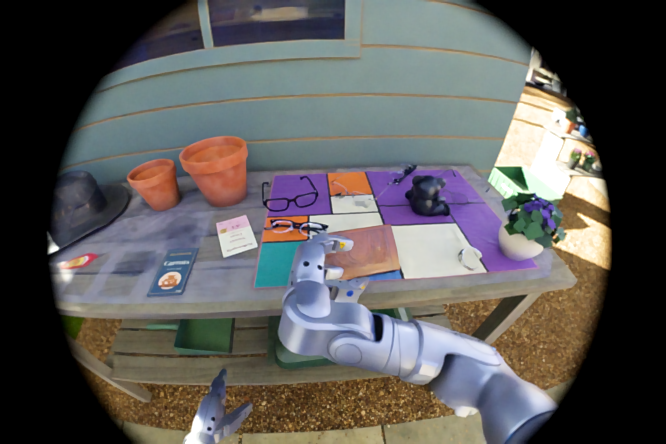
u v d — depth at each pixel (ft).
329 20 4.578
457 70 2.017
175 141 2.302
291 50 1.844
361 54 1.918
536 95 21.989
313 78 2.030
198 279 1.532
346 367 2.859
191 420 3.238
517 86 2.098
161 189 1.937
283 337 0.796
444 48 1.893
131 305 1.379
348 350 0.757
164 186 1.943
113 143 2.223
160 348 2.985
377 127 2.370
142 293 1.446
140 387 3.194
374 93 2.147
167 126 2.192
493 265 1.585
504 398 0.563
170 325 3.004
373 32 1.806
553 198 6.398
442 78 2.067
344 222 1.929
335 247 1.303
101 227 1.937
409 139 2.468
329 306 0.833
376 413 3.362
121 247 1.751
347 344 0.756
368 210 2.039
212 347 3.017
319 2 4.326
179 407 3.358
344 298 1.058
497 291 1.438
